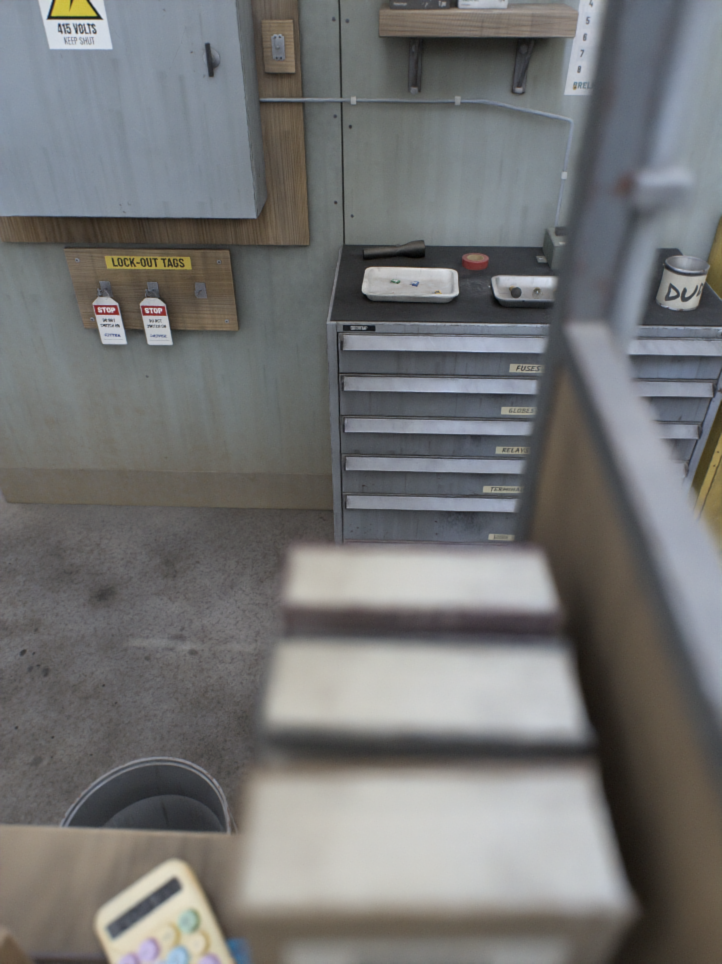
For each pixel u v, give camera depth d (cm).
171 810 143.2
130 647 201.5
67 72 150.5
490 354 156.0
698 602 22.8
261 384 217.5
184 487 243.4
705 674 20.7
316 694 28.7
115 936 63.5
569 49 160.9
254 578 222.4
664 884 23.8
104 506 249.6
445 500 180.4
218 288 195.1
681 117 33.1
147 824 143.8
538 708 28.1
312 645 30.6
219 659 198.2
